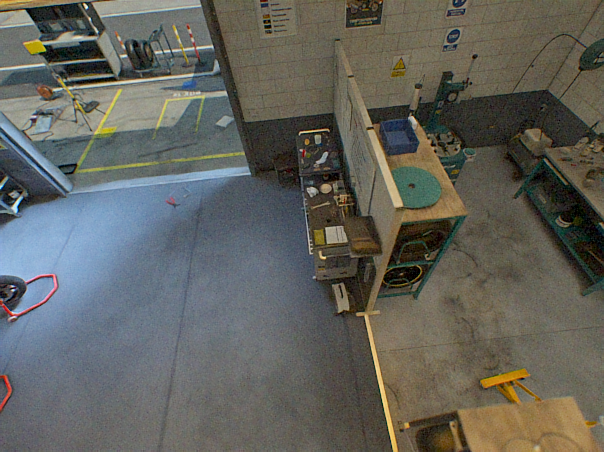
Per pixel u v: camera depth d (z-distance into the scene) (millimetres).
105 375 3298
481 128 4848
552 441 1431
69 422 3046
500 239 4034
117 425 3004
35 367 3397
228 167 5266
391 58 3809
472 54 3864
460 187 4644
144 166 5426
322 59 3739
